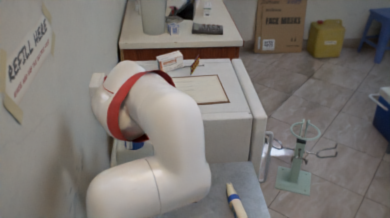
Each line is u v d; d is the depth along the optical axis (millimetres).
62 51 769
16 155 513
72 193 806
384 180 2230
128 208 464
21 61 540
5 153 478
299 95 3073
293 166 2133
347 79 3329
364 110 2893
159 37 1717
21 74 539
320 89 3165
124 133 578
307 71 3452
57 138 710
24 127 546
